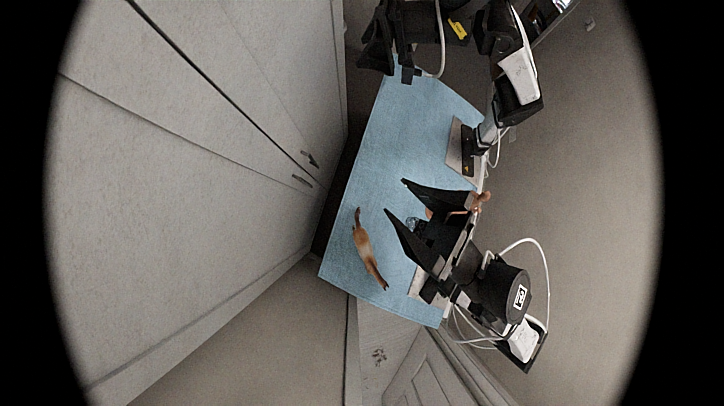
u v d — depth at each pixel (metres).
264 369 0.318
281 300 0.635
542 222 0.620
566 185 0.469
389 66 0.257
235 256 0.345
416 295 0.600
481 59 1.585
